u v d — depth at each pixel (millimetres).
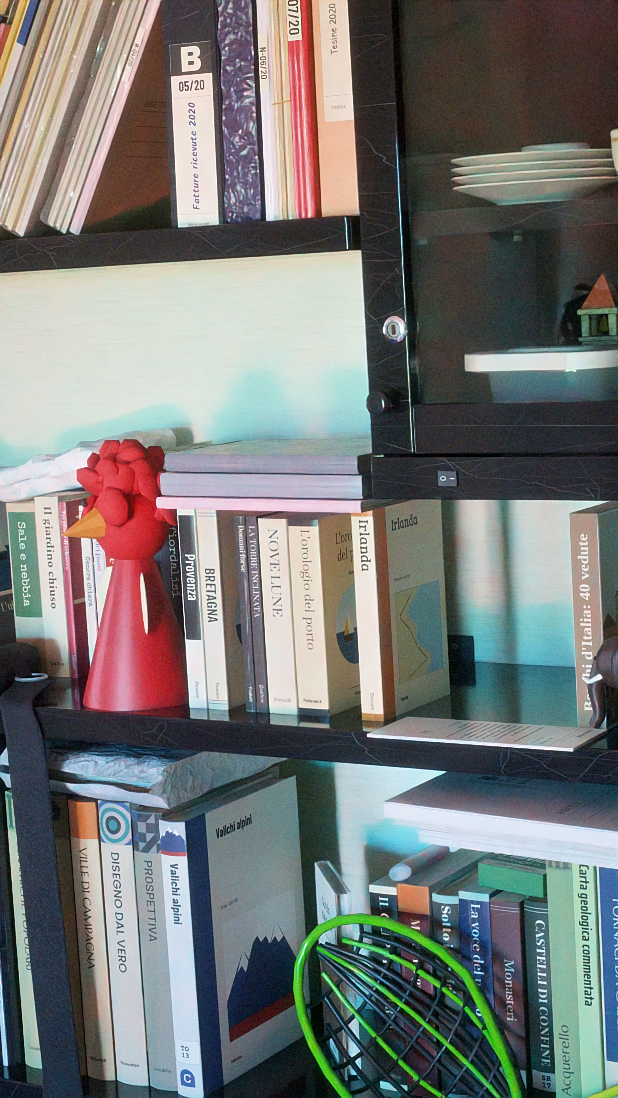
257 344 2240
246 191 1882
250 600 1954
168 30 1907
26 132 1998
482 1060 1989
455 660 2166
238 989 2102
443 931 1991
